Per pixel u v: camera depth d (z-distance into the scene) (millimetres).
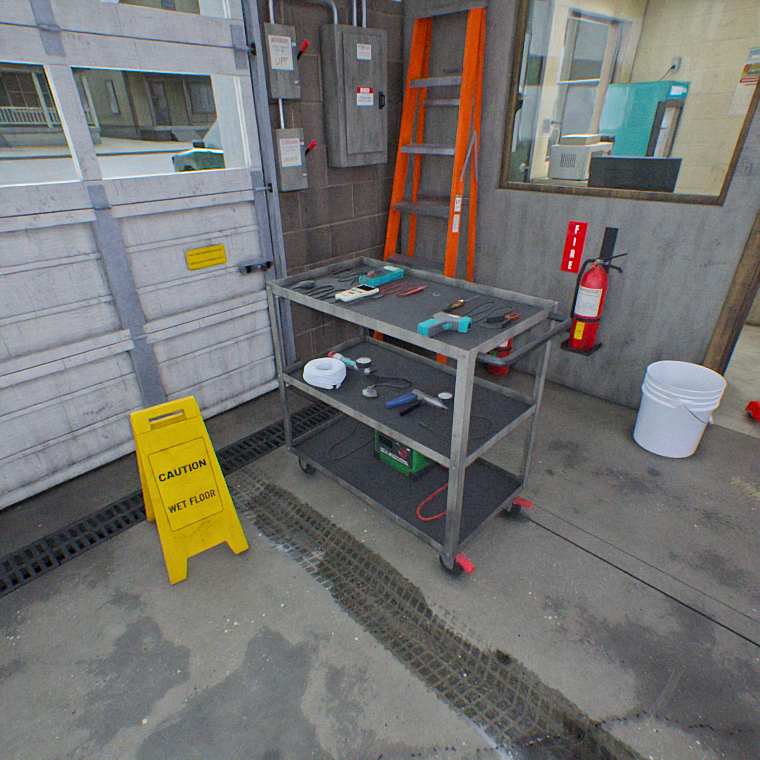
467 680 1426
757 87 1952
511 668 1455
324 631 1562
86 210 1925
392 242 3120
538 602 1644
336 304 1685
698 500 2063
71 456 2224
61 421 2144
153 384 2353
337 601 1655
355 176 2921
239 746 1293
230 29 2095
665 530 1919
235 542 1828
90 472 2277
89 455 2280
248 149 2320
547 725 1326
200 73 2064
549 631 1555
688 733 1313
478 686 1411
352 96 2574
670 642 1525
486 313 1588
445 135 2881
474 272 3076
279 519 1990
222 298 2504
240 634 1559
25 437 2065
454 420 1388
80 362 2088
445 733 1310
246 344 2703
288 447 2166
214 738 1310
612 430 2510
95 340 2101
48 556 1857
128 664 1487
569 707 1364
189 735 1318
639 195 2343
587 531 1915
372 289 1744
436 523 1779
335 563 1792
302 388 1908
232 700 1390
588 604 1637
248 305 2591
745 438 2440
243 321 2640
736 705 1374
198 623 1596
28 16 1646
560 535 1900
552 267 2714
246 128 2277
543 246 2707
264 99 2247
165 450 1655
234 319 2595
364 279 1821
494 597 1661
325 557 1817
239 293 2566
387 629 1564
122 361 2245
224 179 2278
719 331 2269
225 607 1644
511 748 1280
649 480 2173
